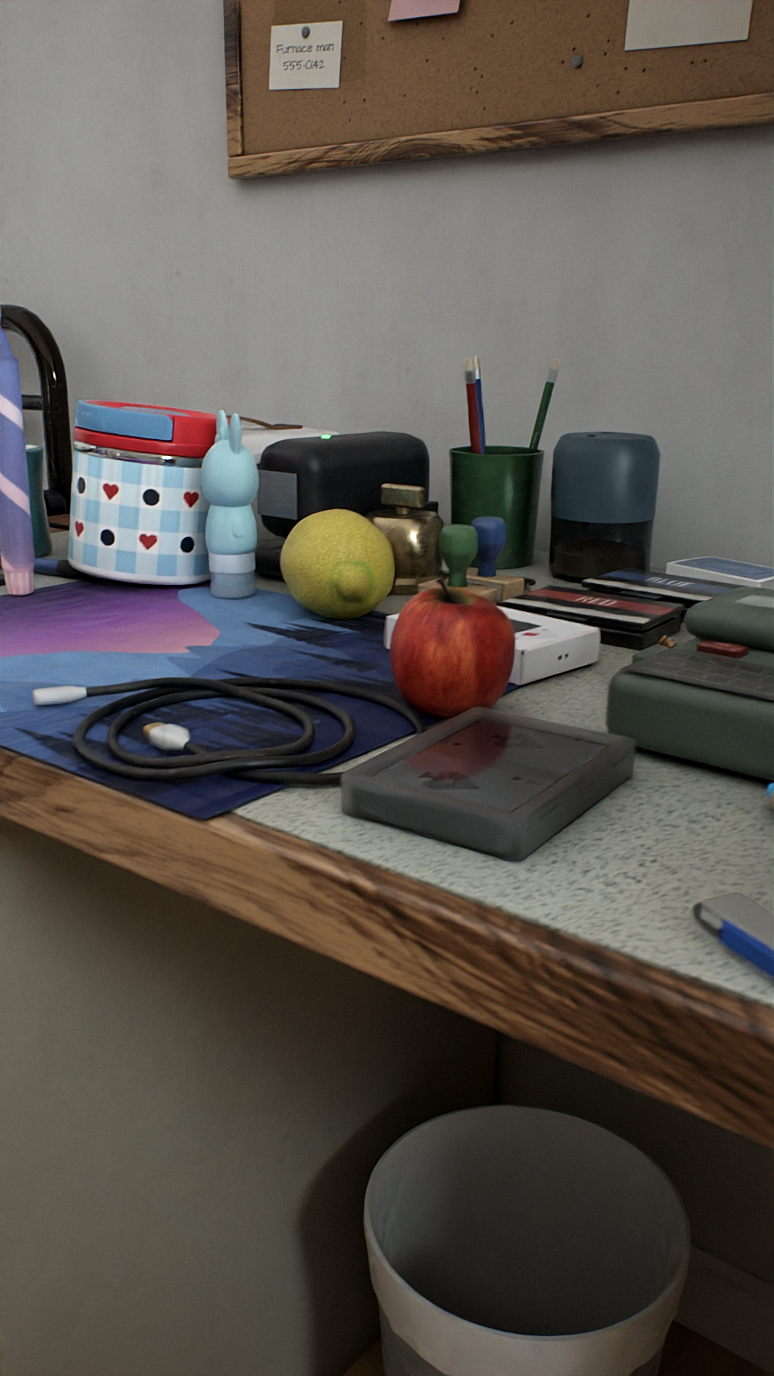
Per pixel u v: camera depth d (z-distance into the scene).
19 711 0.586
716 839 0.447
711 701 0.502
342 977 0.966
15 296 1.464
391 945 0.407
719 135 0.885
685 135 0.901
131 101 1.262
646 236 0.939
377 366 1.136
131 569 0.850
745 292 0.900
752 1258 1.098
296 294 1.179
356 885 0.412
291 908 0.436
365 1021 1.006
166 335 1.310
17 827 0.674
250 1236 0.932
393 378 1.127
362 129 1.068
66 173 1.353
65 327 1.417
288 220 1.164
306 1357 1.034
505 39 0.961
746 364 0.912
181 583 0.867
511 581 0.821
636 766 0.523
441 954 0.393
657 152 0.918
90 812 0.505
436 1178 1.008
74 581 0.902
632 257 0.950
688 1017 0.338
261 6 1.108
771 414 0.908
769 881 0.413
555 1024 0.369
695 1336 1.139
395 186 1.076
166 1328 0.870
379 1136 1.062
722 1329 1.123
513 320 1.031
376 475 0.928
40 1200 0.744
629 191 0.939
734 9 0.844
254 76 1.132
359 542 0.744
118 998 0.765
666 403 0.960
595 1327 1.018
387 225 1.092
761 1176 1.071
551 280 1.000
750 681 0.512
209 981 0.834
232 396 1.267
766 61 0.840
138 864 0.492
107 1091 0.773
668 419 0.962
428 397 1.107
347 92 1.070
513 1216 1.038
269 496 0.902
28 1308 0.754
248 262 1.209
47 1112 0.735
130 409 0.856
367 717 0.581
